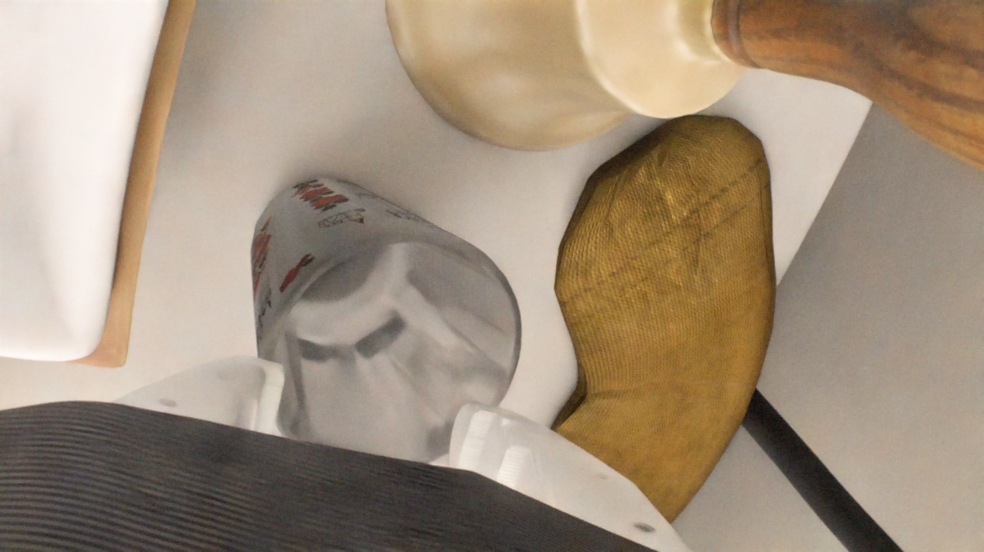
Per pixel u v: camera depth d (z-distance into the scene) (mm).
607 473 73
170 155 156
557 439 79
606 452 235
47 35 116
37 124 120
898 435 304
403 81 174
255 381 70
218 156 161
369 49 167
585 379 225
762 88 220
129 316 129
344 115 171
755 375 259
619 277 208
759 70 217
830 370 346
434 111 180
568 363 225
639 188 200
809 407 348
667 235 211
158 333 169
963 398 283
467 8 154
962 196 315
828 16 95
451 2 155
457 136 184
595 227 198
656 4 126
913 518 282
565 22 133
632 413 231
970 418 277
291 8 156
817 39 98
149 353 170
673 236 213
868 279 346
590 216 197
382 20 166
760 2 107
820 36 97
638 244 207
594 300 208
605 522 61
